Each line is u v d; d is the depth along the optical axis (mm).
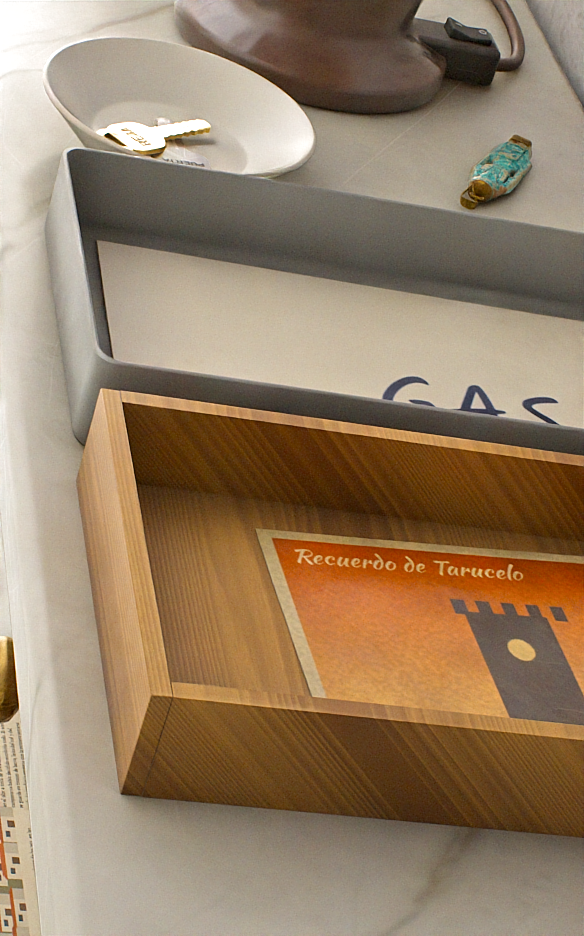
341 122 1002
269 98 951
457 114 1042
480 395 835
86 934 580
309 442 734
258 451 733
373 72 1013
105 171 848
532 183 1004
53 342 798
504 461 750
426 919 617
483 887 633
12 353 787
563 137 1053
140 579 644
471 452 746
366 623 705
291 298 855
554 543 769
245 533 727
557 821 656
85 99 926
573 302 913
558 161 1030
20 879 1463
